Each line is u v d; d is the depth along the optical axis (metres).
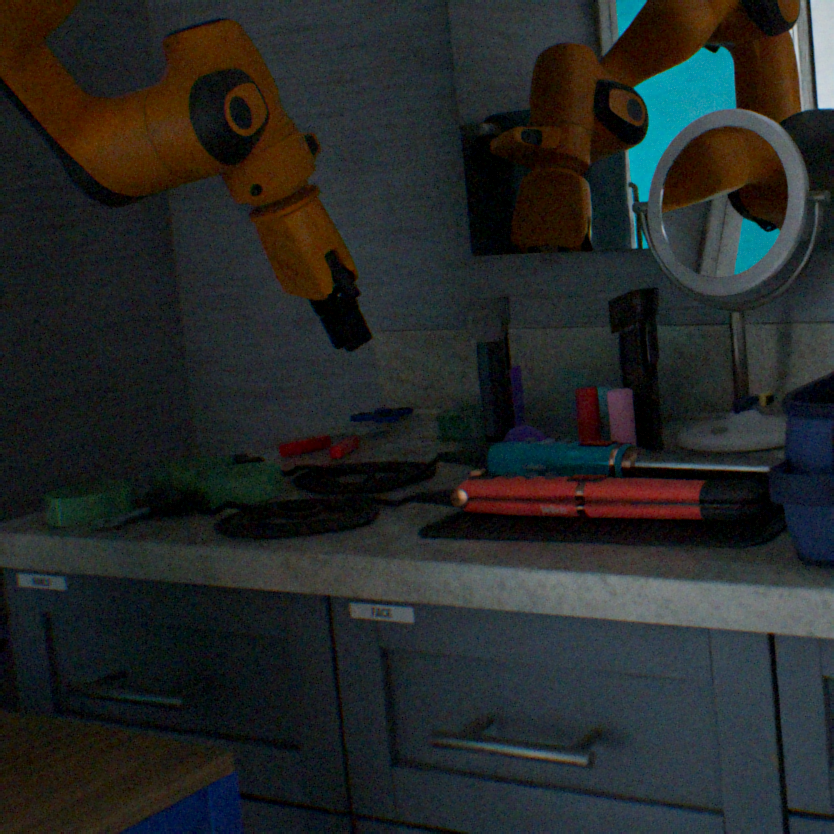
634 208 1.439
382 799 1.110
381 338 1.738
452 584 1.036
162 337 1.881
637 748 1.009
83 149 1.307
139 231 1.853
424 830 1.096
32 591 1.265
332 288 1.460
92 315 1.785
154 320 1.870
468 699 1.072
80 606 1.240
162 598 1.193
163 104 1.332
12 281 1.687
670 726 0.995
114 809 0.968
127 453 1.826
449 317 1.715
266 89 1.405
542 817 1.044
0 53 1.196
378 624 1.092
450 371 1.697
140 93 1.322
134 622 1.223
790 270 1.511
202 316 1.894
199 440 1.922
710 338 1.539
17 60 1.208
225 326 1.878
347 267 1.469
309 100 1.773
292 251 1.448
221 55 1.359
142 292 1.855
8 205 1.686
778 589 0.920
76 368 1.762
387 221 1.740
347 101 1.747
